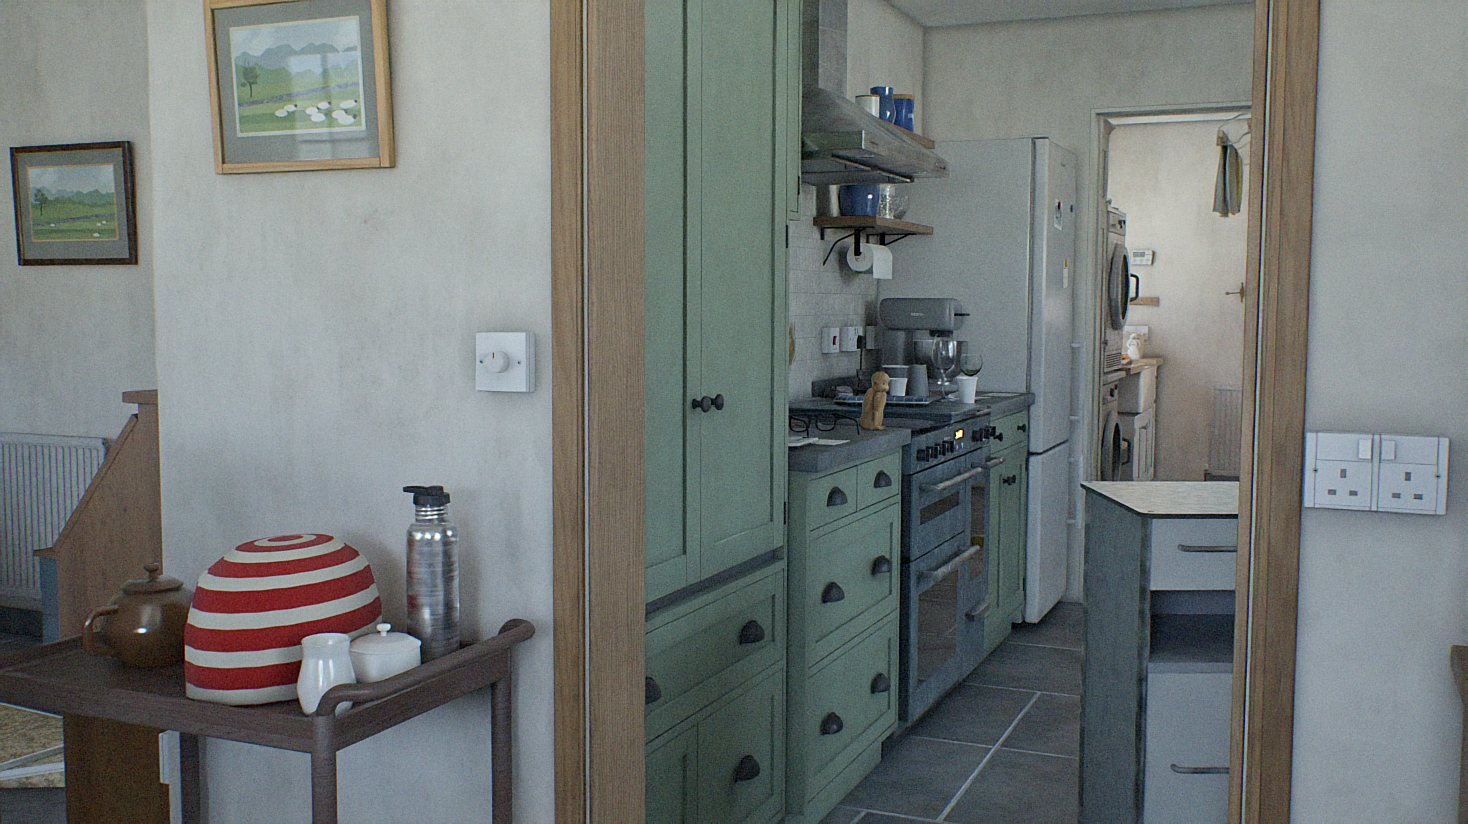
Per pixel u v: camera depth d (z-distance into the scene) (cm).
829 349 480.2
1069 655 490.8
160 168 227.7
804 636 305.4
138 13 469.4
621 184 202.6
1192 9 543.3
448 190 205.9
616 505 204.8
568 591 201.1
